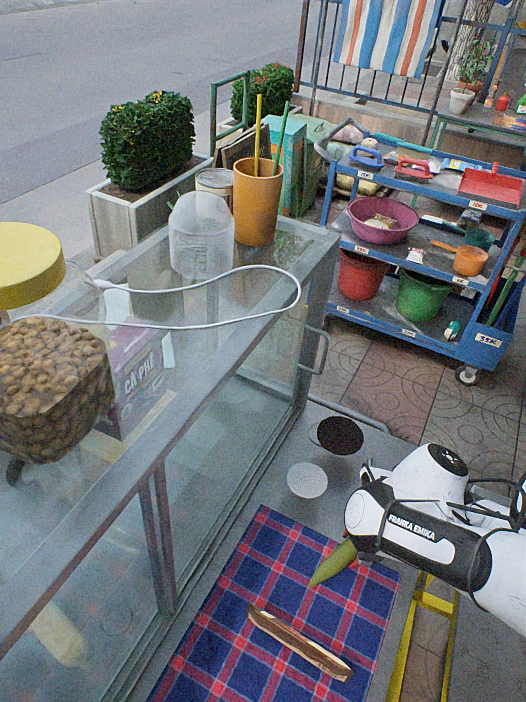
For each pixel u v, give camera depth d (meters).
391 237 2.329
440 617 1.673
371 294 2.625
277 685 0.767
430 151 2.244
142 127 2.683
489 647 0.944
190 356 2.514
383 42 3.719
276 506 0.996
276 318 0.720
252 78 3.774
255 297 2.931
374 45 3.765
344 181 3.870
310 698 0.758
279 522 0.969
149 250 0.813
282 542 0.940
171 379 2.069
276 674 0.778
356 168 2.173
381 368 2.563
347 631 0.833
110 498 0.476
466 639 0.951
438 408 2.386
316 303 0.990
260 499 1.004
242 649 0.799
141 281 0.851
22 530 1.779
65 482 1.730
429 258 2.322
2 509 1.831
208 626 0.821
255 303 2.887
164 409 0.563
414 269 2.239
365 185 3.813
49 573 0.440
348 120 2.389
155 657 0.783
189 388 0.589
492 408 2.415
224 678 0.769
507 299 2.611
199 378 0.629
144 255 0.806
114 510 0.470
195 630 0.815
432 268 2.258
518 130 3.298
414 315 2.523
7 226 0.435
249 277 3.080
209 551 0.916
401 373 2.547
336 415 1.187
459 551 0.523
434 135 3.544
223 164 2.347
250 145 2.511
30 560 0.427
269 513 0.982
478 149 3.958
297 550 0.930
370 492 0.681
